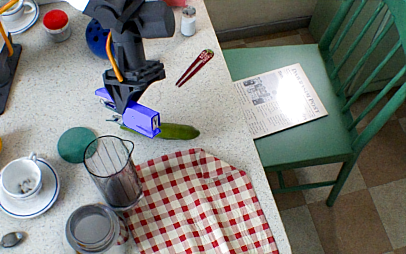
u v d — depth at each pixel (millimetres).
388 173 2020
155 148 1178
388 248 1873
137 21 960
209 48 1319
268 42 2294
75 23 1336
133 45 1005
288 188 1740
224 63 1300
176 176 1147
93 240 1020
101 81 1255
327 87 1643
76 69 1268
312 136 1555
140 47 1017
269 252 1077
